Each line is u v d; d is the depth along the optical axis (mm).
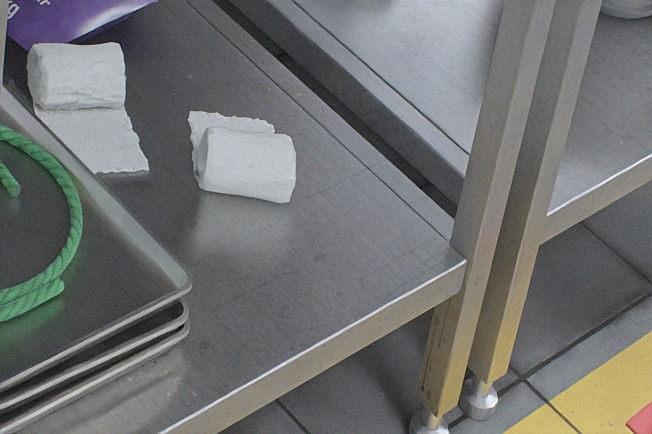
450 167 2008
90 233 1696
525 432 2071
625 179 2093
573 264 2337
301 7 2180
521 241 1948
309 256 1823
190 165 1889
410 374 2098
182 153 1901
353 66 2109
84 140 1872
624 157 2103
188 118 1951
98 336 1565
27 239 1664
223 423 1657
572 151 2086
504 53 1784
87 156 1852
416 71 2134
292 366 1706
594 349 2216
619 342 2238
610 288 2317
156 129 1922
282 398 2015
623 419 2130
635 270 2360
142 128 1917
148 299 1648
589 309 2274
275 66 2069
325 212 1884
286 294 1770
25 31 1933
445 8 2261
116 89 1903
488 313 2009
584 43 1852
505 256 1971
